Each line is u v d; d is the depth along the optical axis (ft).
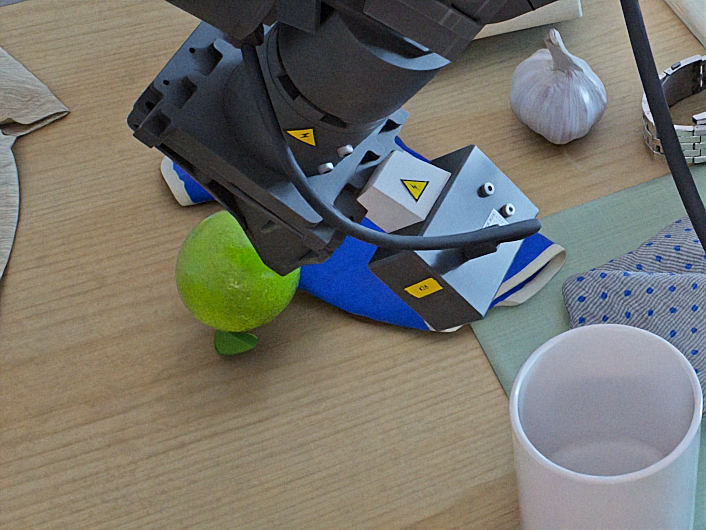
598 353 2.098
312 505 2.195
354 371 2.371
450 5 1.564
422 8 1.559
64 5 2.982
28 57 2.867
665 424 2.174
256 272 2.255
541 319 2.459
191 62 1.915
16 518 2.159
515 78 2.716
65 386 2.327
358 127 1.819
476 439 2.289
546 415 2.139
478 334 2.431
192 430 2.279
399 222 1.987
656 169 2.722
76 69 2.849
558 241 2.582
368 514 2.188
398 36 1.679
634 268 2.522
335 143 1.849
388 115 1.825
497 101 2.834
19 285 2.467
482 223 2.025
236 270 2.242
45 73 2.837
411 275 1.957
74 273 2.490
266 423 2.294
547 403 2.121
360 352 2.398
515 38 2.967
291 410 2.313
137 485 2.207
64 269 2.495
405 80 1.715
